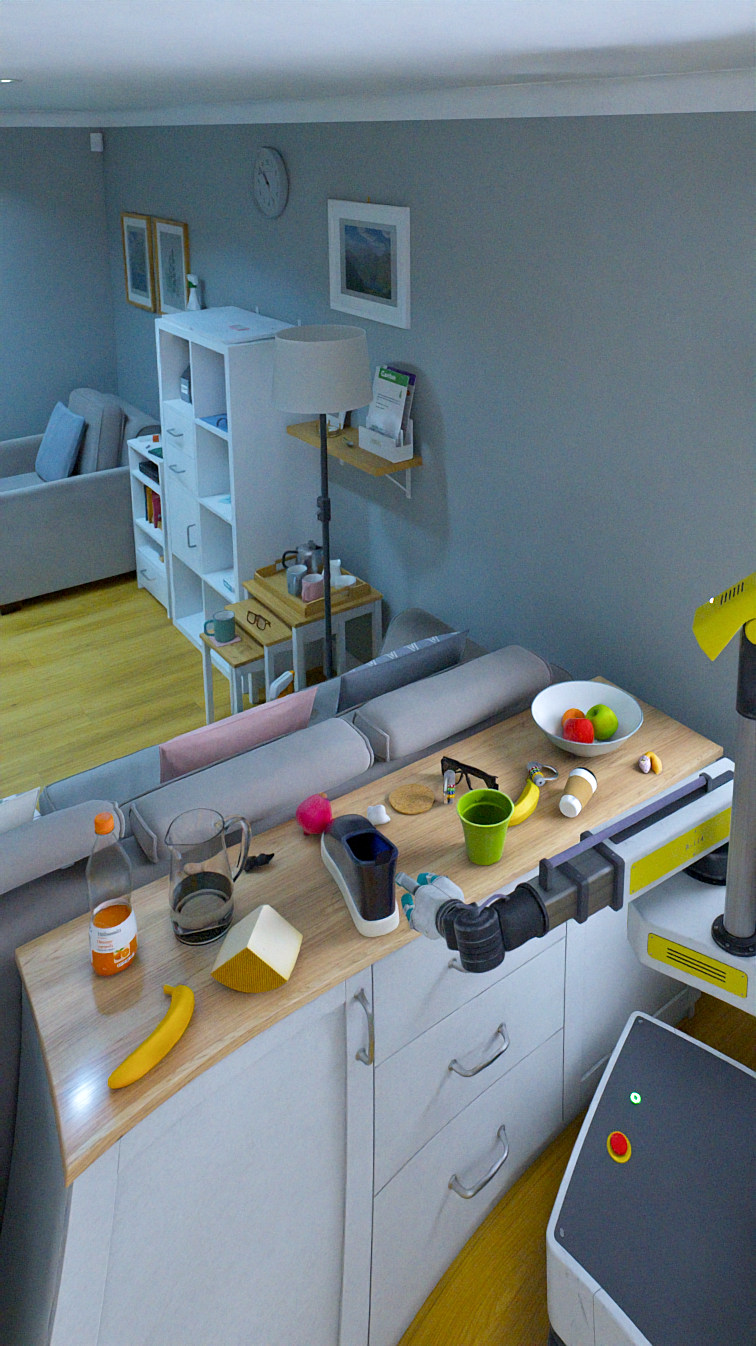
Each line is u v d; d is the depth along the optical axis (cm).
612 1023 228.2
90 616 466.6
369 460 347.2
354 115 358.7
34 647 437.1
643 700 276.1
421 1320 200.4
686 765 229.3
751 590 148.1
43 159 564.6
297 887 190.8
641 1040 218.3
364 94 336.8
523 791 216.4
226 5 116.4
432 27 138.5
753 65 208.9
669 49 171.9
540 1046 211.1
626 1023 231.8
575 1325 183.5
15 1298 170.2
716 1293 182.1
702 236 241.0
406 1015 184.1
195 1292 164.2
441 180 322.8
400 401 346.5
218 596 429.5
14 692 400.8
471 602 336.9
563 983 213.0
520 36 150.2
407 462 346.7
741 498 240.9
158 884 191.1
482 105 299.5
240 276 453.6
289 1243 175.0
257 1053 163.5
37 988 168.9
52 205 571.4
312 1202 177.0
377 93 330.5
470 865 197.2
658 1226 187.9
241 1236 168.2
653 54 181.9
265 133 417.3
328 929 180.4
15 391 573.7
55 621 461.3
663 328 254.2
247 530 391.7
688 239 244.5
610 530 278.6
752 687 151.8
